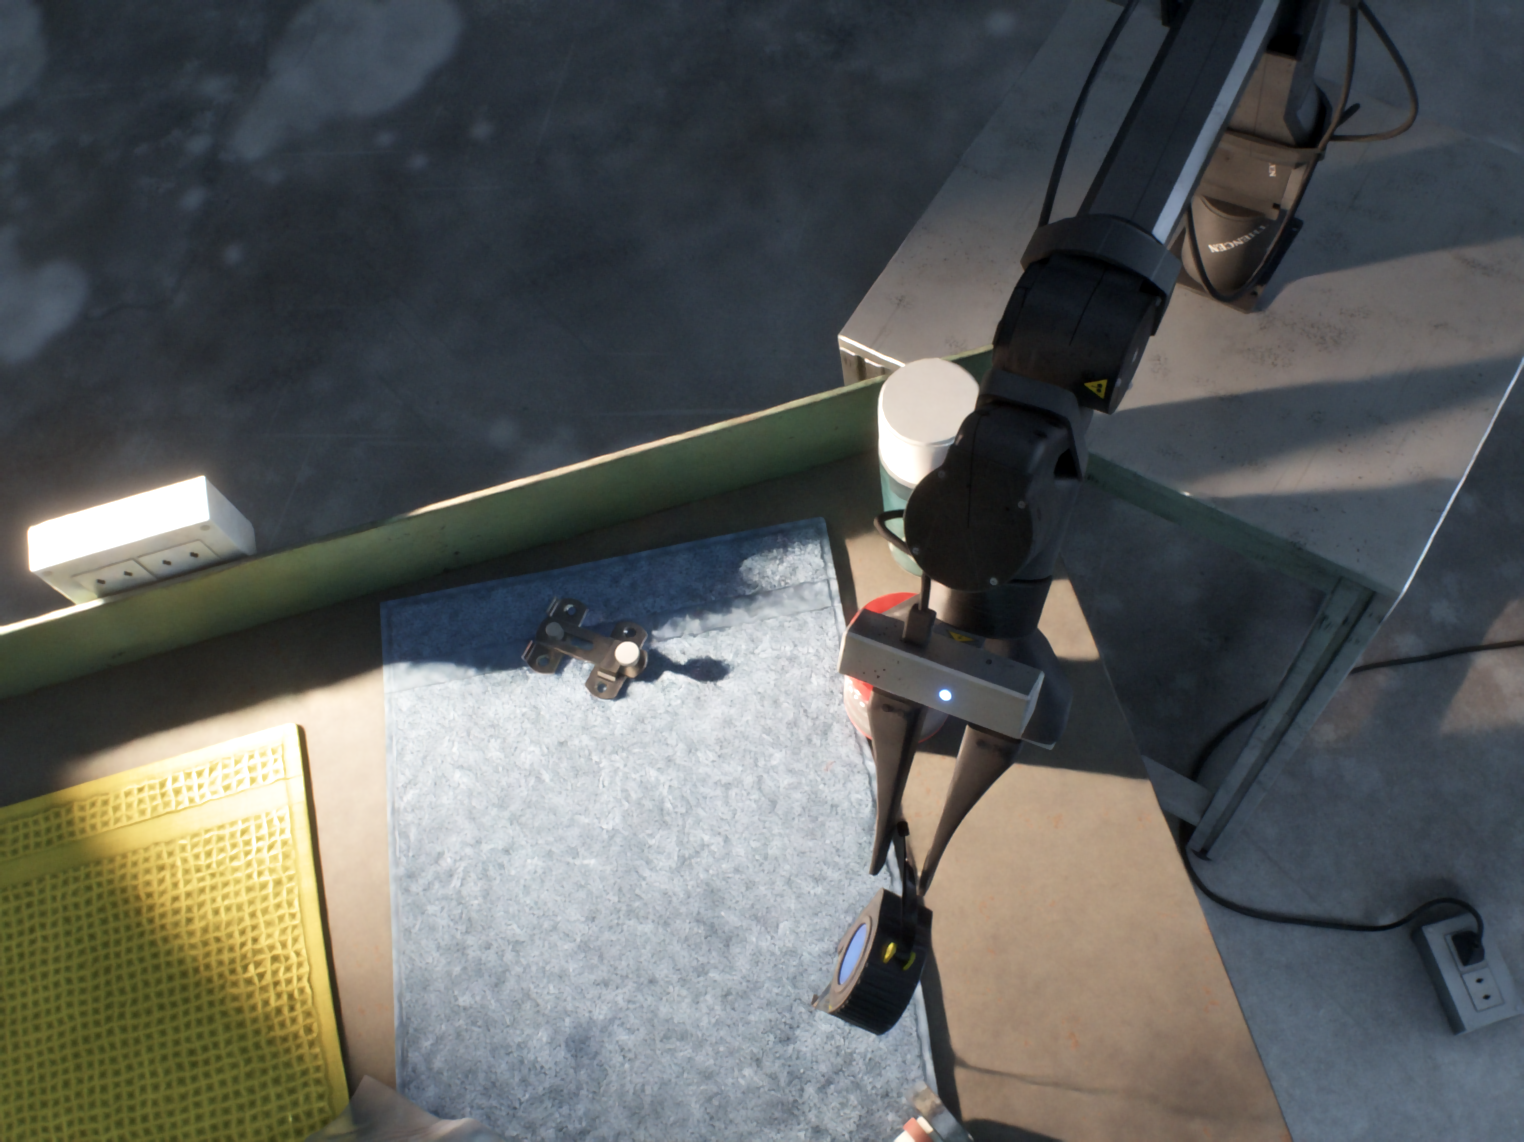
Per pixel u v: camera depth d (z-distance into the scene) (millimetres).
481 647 1037
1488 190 1122
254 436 2172
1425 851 1731
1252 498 1045
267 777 1019
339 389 2187
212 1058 946
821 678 996
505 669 1028
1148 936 907
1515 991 1616
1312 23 695
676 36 2382
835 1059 897
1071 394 635
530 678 1023
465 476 2101
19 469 2201
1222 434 1068
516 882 966
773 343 2127
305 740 1030
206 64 2489
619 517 1058
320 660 1054
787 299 2154
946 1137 826
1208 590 1893
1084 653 984
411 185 2326
